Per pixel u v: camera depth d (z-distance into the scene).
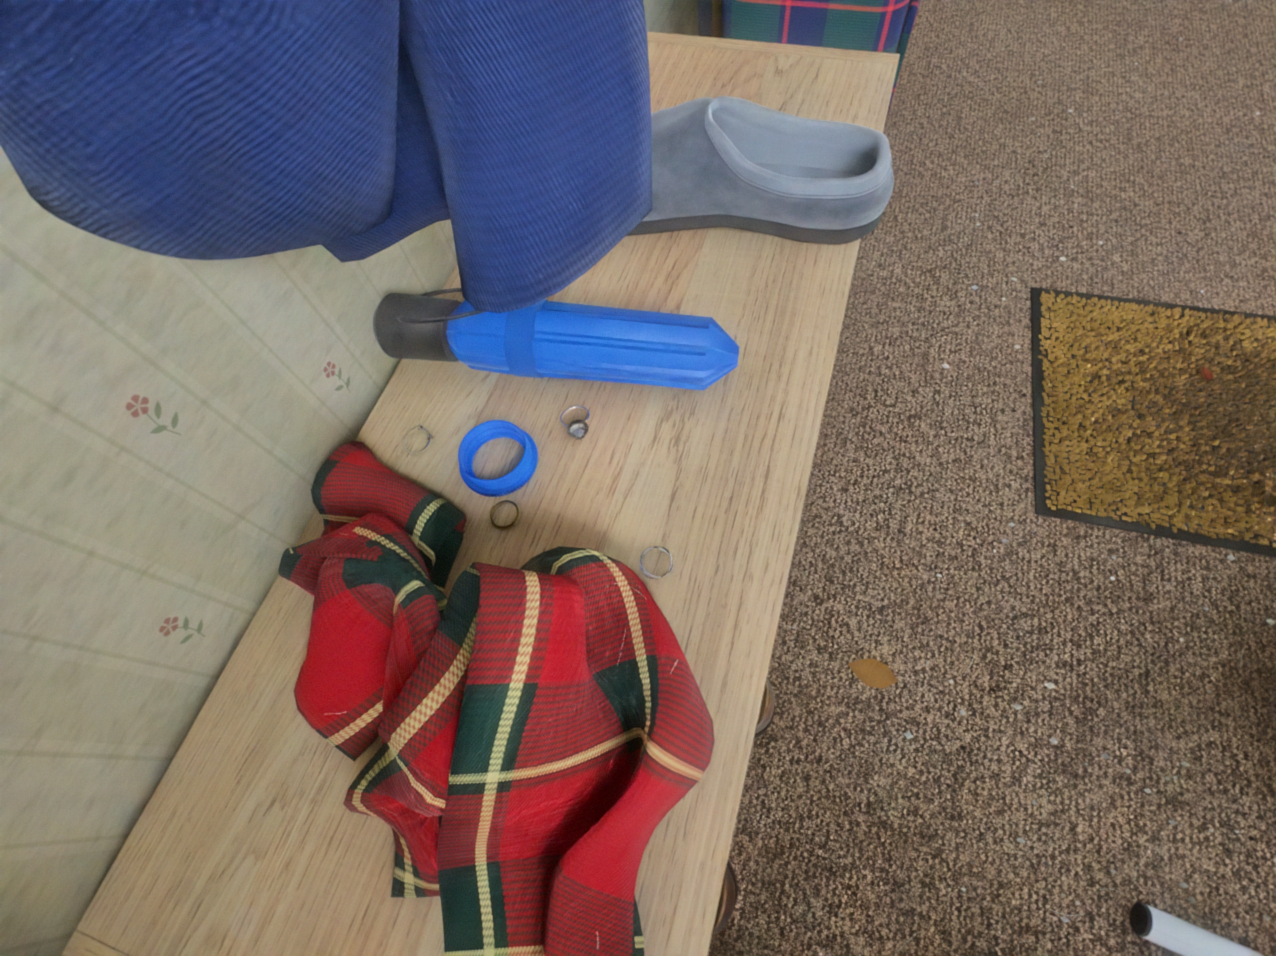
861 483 0.872
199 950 0.296
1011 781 0.697
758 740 0.737
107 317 0.270
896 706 0.741
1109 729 0.712
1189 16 1.275
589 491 0.388
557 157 0.255
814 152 0.469
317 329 0.387
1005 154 1.140
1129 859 0.656
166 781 0.332
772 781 0.716
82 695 0.298
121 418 0.286
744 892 0.671
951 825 0.683
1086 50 1.253
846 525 0.847
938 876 0.663
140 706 0.329
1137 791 0.683
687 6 0.957
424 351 0.411
